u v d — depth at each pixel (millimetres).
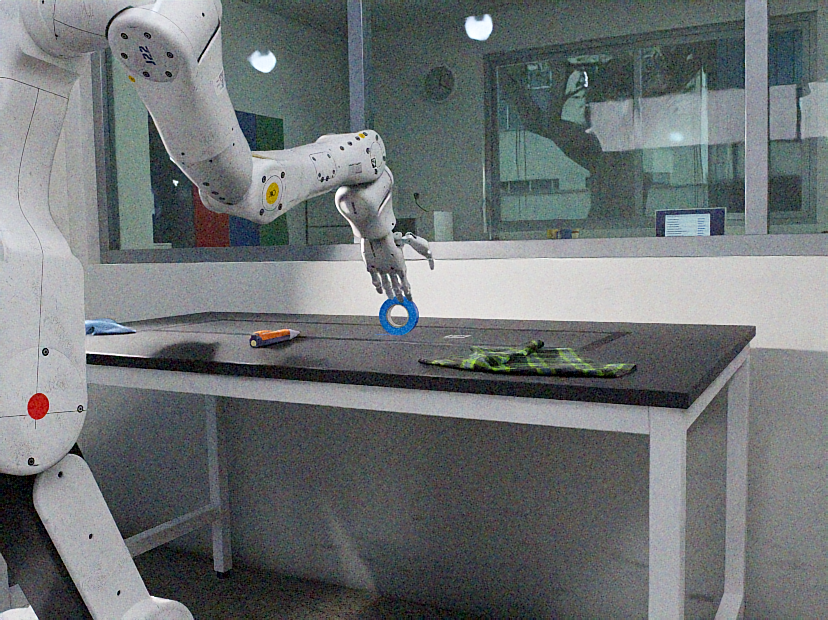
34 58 896
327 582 2256
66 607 1030
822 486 1642
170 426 2489
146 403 2530
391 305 1599
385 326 1606
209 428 2276
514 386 1058
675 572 987
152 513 2559
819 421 1635
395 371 1157
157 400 2506
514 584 1987
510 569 1989
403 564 2133
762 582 1713
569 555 1914
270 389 1265
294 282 2223
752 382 1691
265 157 1101
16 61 886
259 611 2093
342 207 1381
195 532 2478
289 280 2230
